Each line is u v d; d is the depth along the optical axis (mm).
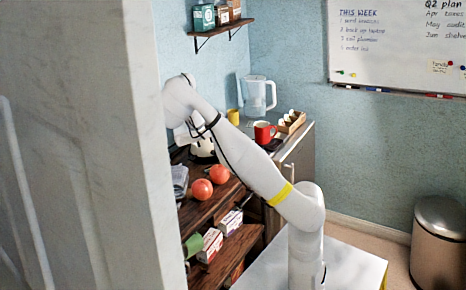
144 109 301
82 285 466
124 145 312
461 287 1318
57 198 458
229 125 766
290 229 777
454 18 1477
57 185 447
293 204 710
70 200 428
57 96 388
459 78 1487
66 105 376
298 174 1650
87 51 328
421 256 1416
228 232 1446
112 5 292
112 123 319
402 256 1648
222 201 1213
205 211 1142
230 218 1480
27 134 492
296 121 1749
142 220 315
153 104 310
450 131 1543
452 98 1481
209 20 1748
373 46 1742
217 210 1186
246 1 2222
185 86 771
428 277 1386
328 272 825
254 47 2229
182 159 1514
